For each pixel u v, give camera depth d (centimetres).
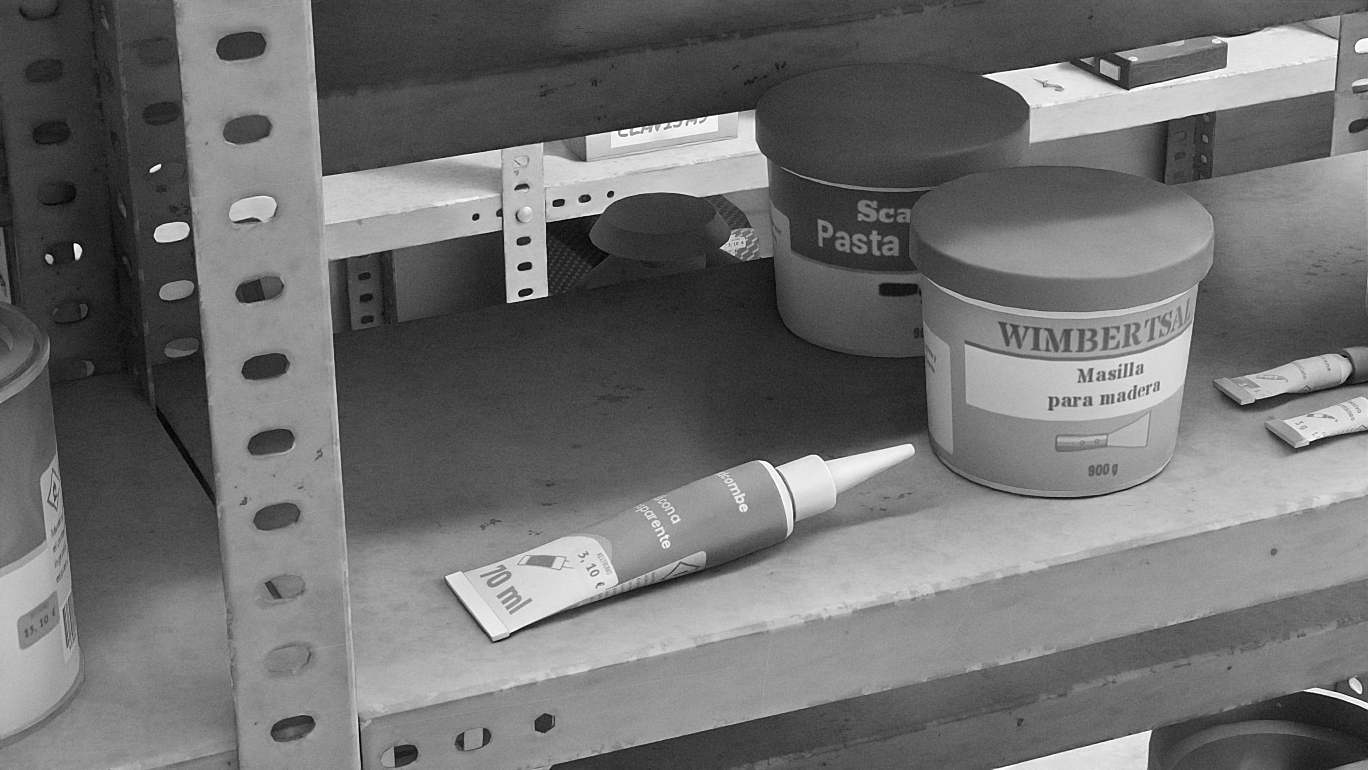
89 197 118.3
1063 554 106.6
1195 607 109.7
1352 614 155.3
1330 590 157.6
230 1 86.0
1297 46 302.5
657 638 101.6
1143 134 358.3
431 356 122.4
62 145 117.0
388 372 121.0
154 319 121.8
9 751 95.6
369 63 124.4
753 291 128.0
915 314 120.6
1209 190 137.9
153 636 102.0
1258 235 133.0
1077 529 108.3
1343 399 117.8
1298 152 368.6
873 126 119.9
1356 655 155.9
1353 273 129.1
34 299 119.0
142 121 118.4
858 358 121.8
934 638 105.4
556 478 112.4
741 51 128.0
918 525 108.7
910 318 120.6
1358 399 114.9
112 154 116.7
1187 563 108.7
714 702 102.7
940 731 146.8
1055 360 107.5
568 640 101.5
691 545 104.0
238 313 89.8
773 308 126.4
